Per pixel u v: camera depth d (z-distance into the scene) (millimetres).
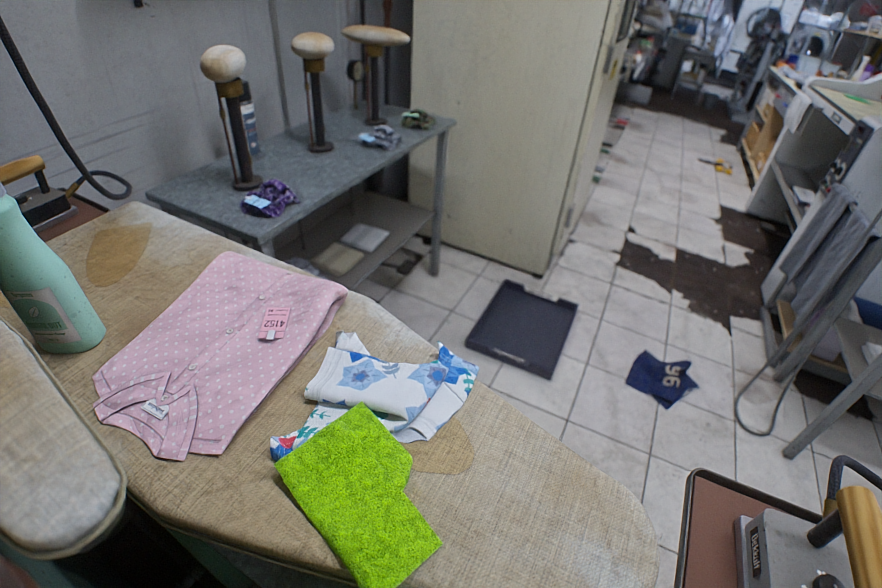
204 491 410
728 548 406
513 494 432
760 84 5117
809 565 346
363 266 1644
